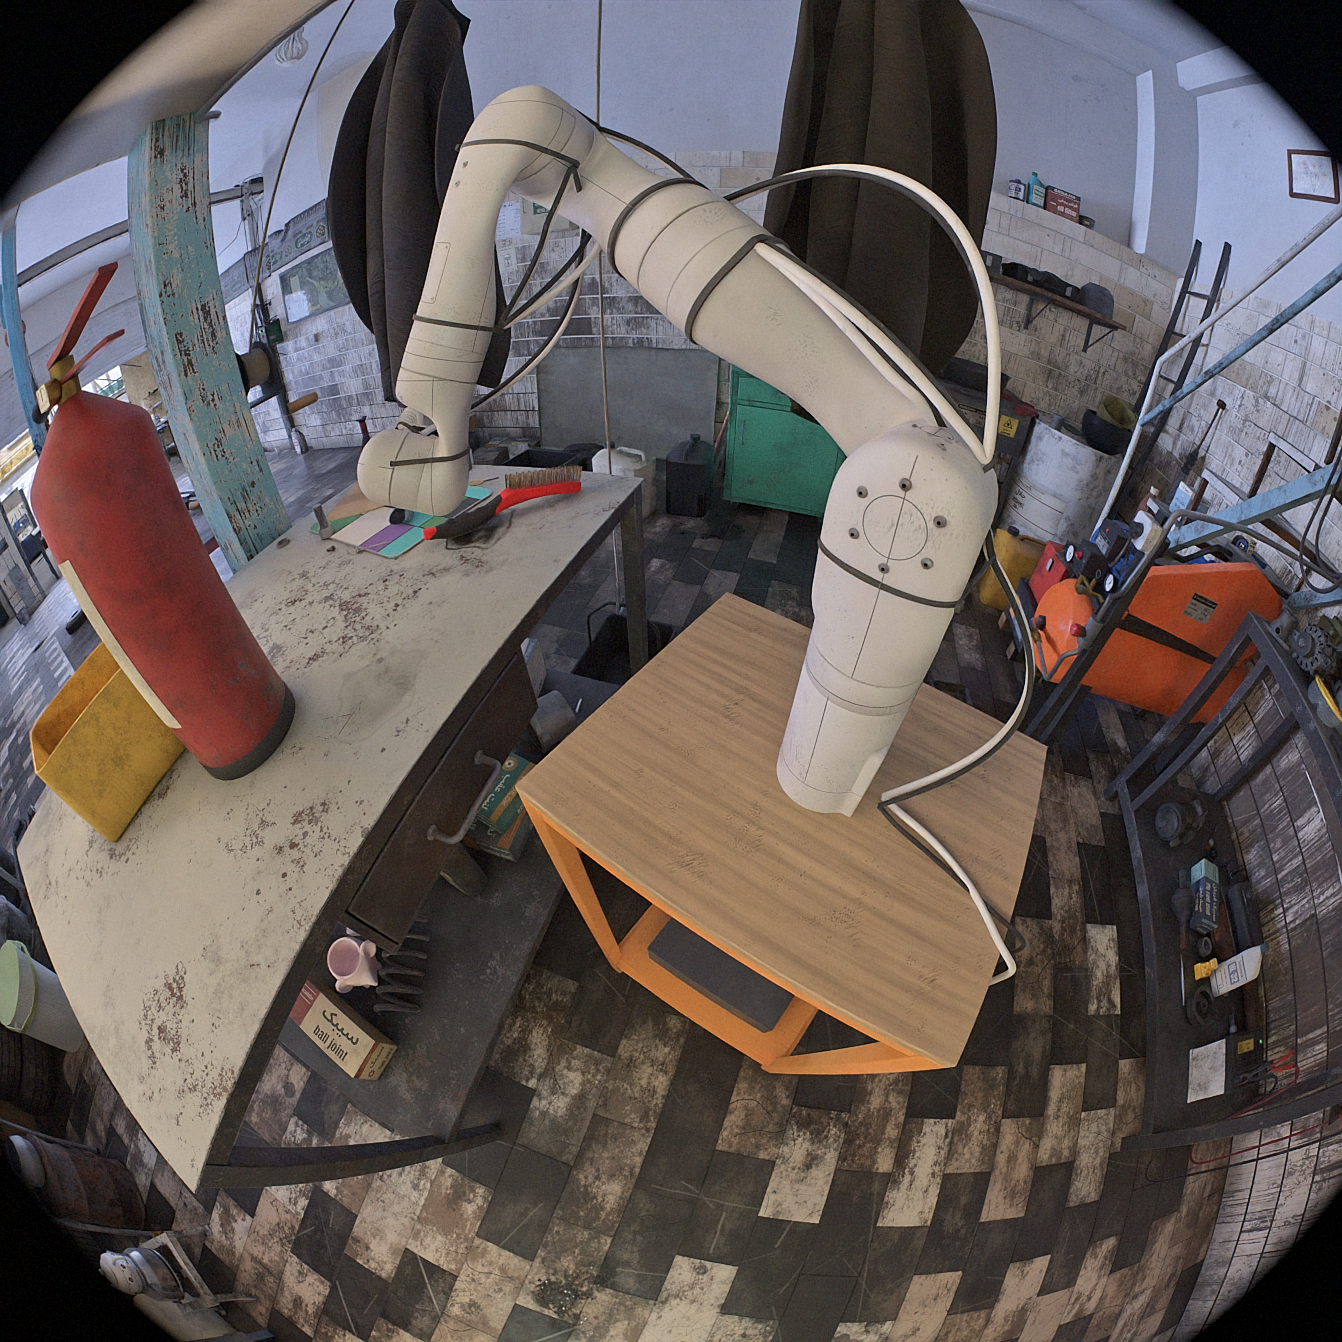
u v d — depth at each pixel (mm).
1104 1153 574
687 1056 951
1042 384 2140
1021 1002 967
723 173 1855
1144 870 1061
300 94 1135
